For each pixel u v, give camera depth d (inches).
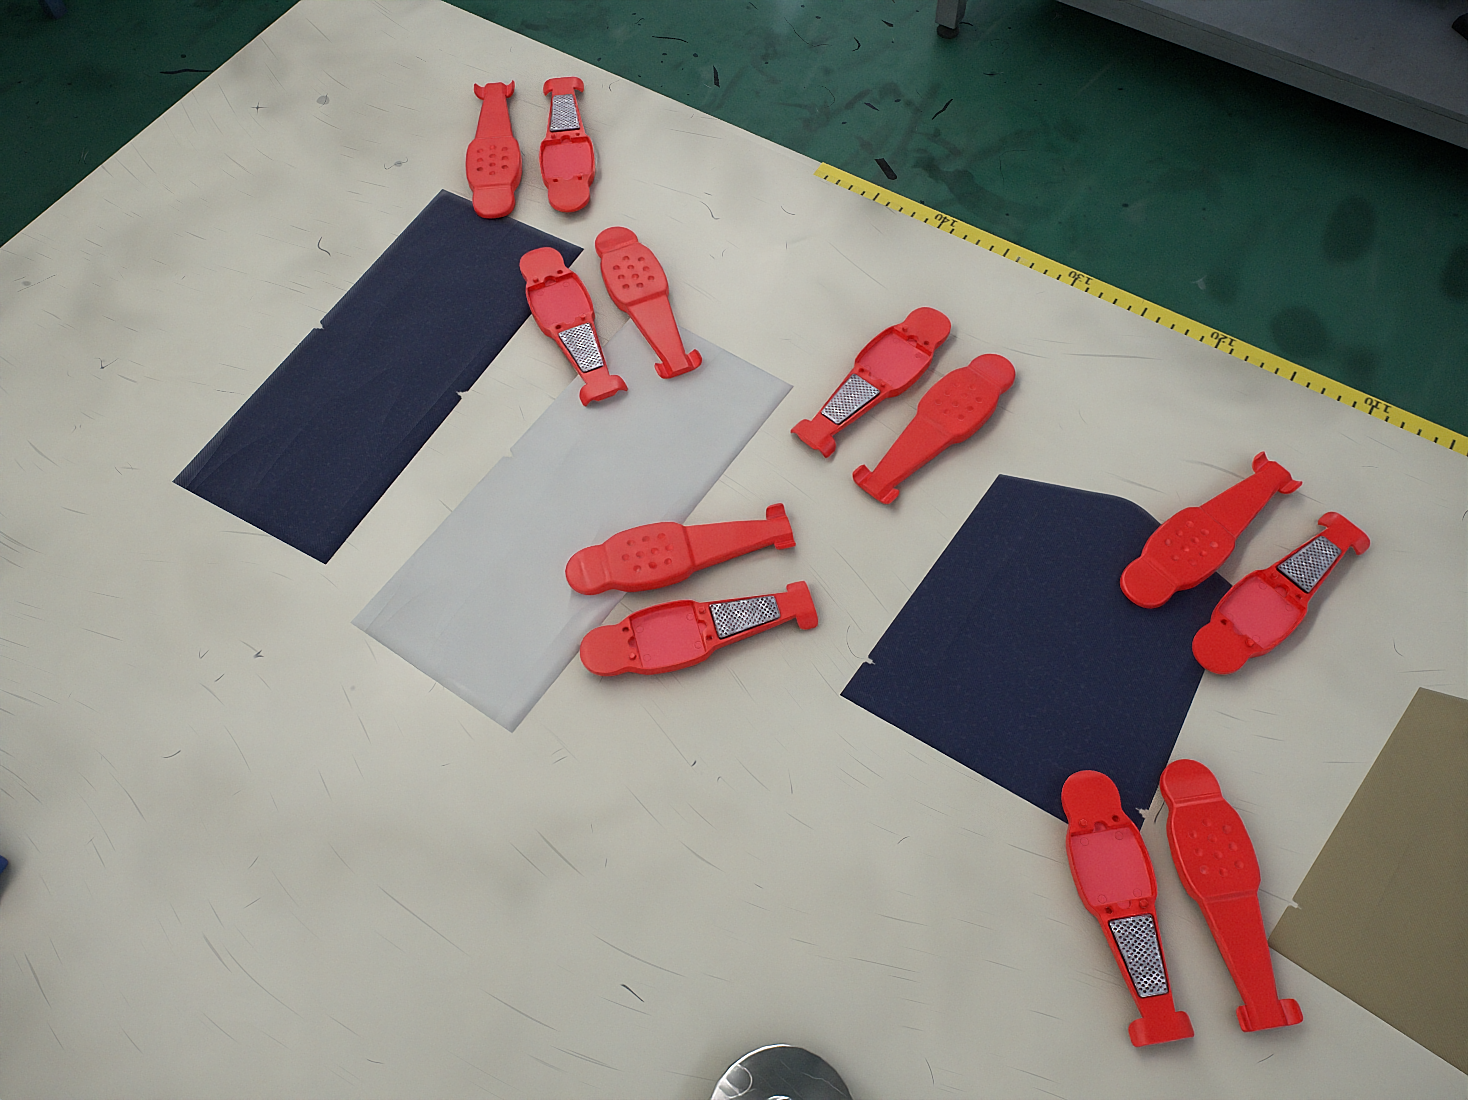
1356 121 81.97
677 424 30.19
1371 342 72.82
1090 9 78.95
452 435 30.25
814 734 26.19
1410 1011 23.13
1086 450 29.60
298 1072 23.11
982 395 29.92
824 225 33.41
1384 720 26.05
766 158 34.72
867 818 25.26
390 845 25.21
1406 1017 23.08
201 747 26.36
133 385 31.24
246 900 24.72
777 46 86.99
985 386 30.05
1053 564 28.02
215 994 23.84
